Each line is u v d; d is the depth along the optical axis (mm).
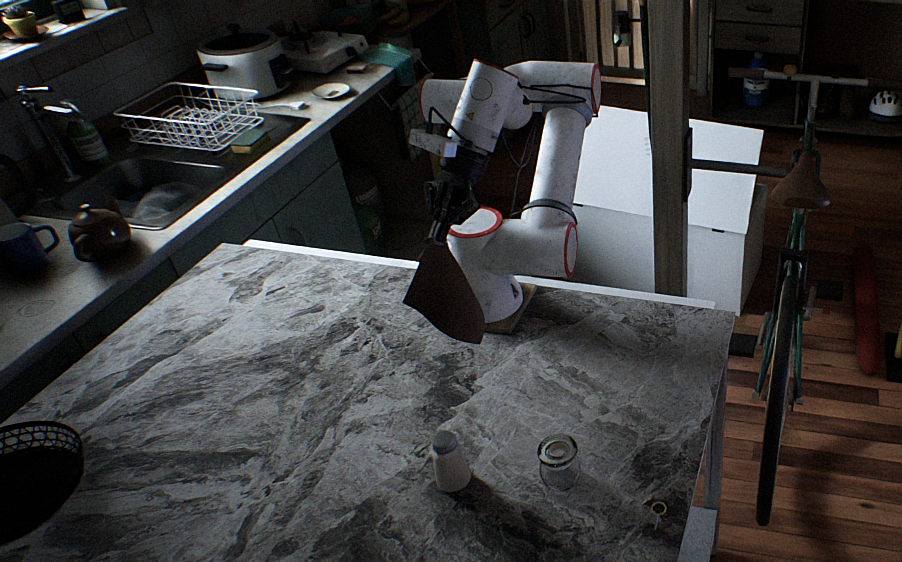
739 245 2844
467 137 1259
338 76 2668
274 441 1370
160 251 1824
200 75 2562
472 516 1251
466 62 3777
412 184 3261
